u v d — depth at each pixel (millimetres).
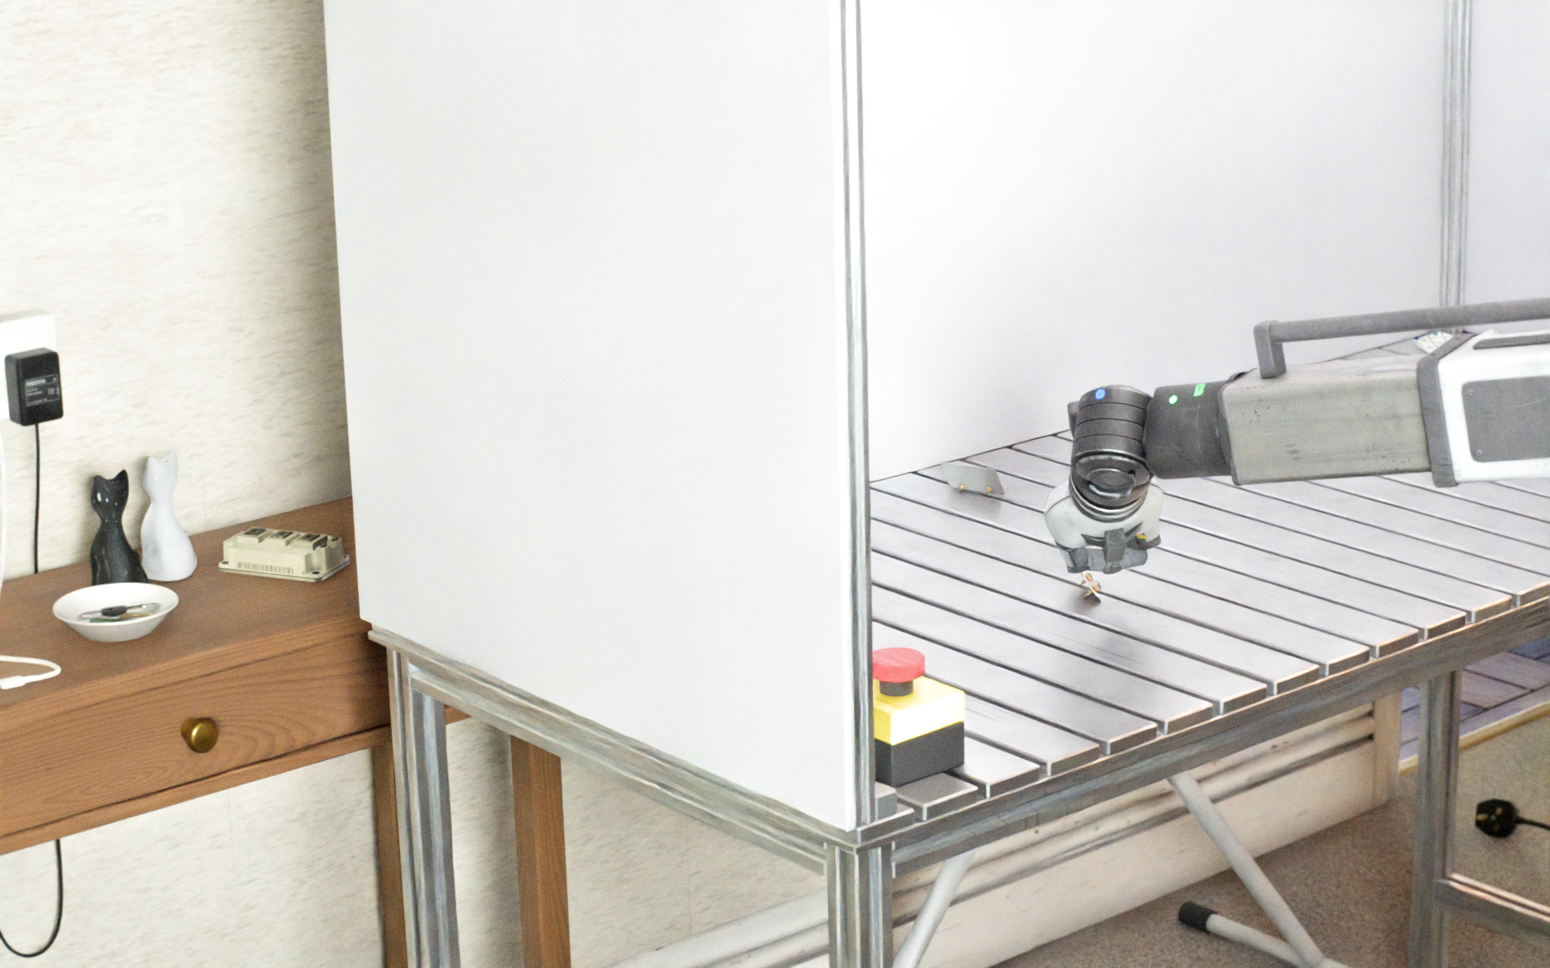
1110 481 2381
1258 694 2442
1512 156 3347
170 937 3167
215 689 2782
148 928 3148
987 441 3053
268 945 3245
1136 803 4036
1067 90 3027
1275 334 2299
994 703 2435
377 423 2561
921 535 2831
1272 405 2284
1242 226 3218
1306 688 2477
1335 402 2259
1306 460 2282
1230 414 2302
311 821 3249
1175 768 2414
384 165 2480
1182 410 2331
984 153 2977
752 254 2153
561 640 2420
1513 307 2205
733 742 2278
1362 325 2264
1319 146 3268
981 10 2939
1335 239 3312
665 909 3580
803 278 2117
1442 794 3551
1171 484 2942
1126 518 2465
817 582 2169
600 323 2301
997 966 3914
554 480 2385
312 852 3258
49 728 2683
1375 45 3292
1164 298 3167
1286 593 2645
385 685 2898
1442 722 3524
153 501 2916
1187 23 3111
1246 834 4170
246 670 2799
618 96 2232
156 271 3009
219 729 2793
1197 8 3116
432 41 2396
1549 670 4829
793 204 2109
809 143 2085
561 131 2292
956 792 2261
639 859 3541
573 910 3495
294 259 3105
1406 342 3407
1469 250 3418
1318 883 4116
